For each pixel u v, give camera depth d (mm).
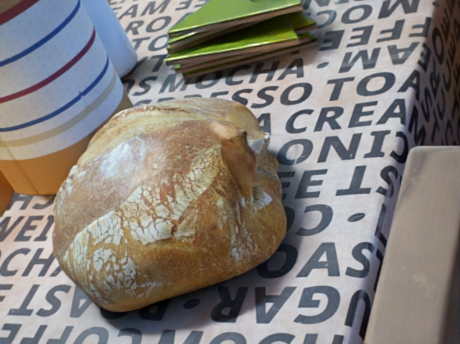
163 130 623
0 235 775
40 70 711
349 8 854
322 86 768
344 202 639
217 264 587
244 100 797
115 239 594
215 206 586
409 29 782
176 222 583
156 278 591
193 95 837
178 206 586
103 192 607
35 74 711
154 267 588
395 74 737
